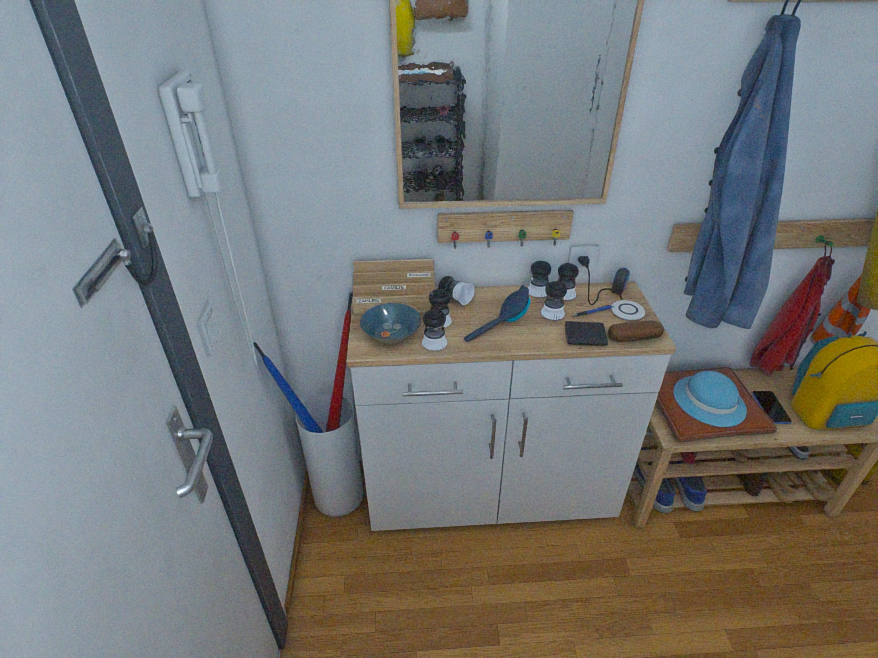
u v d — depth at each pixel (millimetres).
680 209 1698
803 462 2028
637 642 1775
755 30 1410
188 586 1088
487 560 1992
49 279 705
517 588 1912
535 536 2068
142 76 972
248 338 1538
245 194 1561
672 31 1399
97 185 822
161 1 1061
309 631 1796
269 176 1552
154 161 1006
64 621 709
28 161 674
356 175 1567
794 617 1839
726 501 2109
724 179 1437
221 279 1337
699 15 1381
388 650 1752
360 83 1423
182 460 1080
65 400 728
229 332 1381
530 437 1765
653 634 1794
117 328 863
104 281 812
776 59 1354
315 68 1395
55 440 705
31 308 670
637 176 1625
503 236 1691
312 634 1789
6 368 625
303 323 1858
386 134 1504
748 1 1352
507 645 1766
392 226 1668
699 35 1408
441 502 1935
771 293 1914
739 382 2006
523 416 1682
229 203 1418
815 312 1841
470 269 1776
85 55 779
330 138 1500
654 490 1963
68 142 755
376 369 1552
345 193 1596
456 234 1658
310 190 1584
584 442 1796
